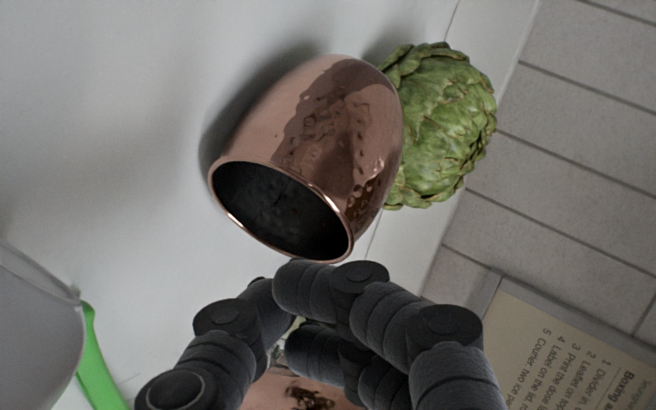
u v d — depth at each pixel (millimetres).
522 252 676
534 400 701
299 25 394
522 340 691
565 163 635
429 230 697
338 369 249
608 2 584
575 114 620
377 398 233
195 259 411
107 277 340
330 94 344
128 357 394
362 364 241
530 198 659
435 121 462
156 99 311
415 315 211
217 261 438
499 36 615
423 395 186
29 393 193
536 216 661
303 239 398
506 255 685
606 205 627
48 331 195
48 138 264
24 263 231
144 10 278
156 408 205
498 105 642
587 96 611
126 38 276
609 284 644
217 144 374
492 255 692
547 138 637
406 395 225
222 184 378
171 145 337
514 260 683
